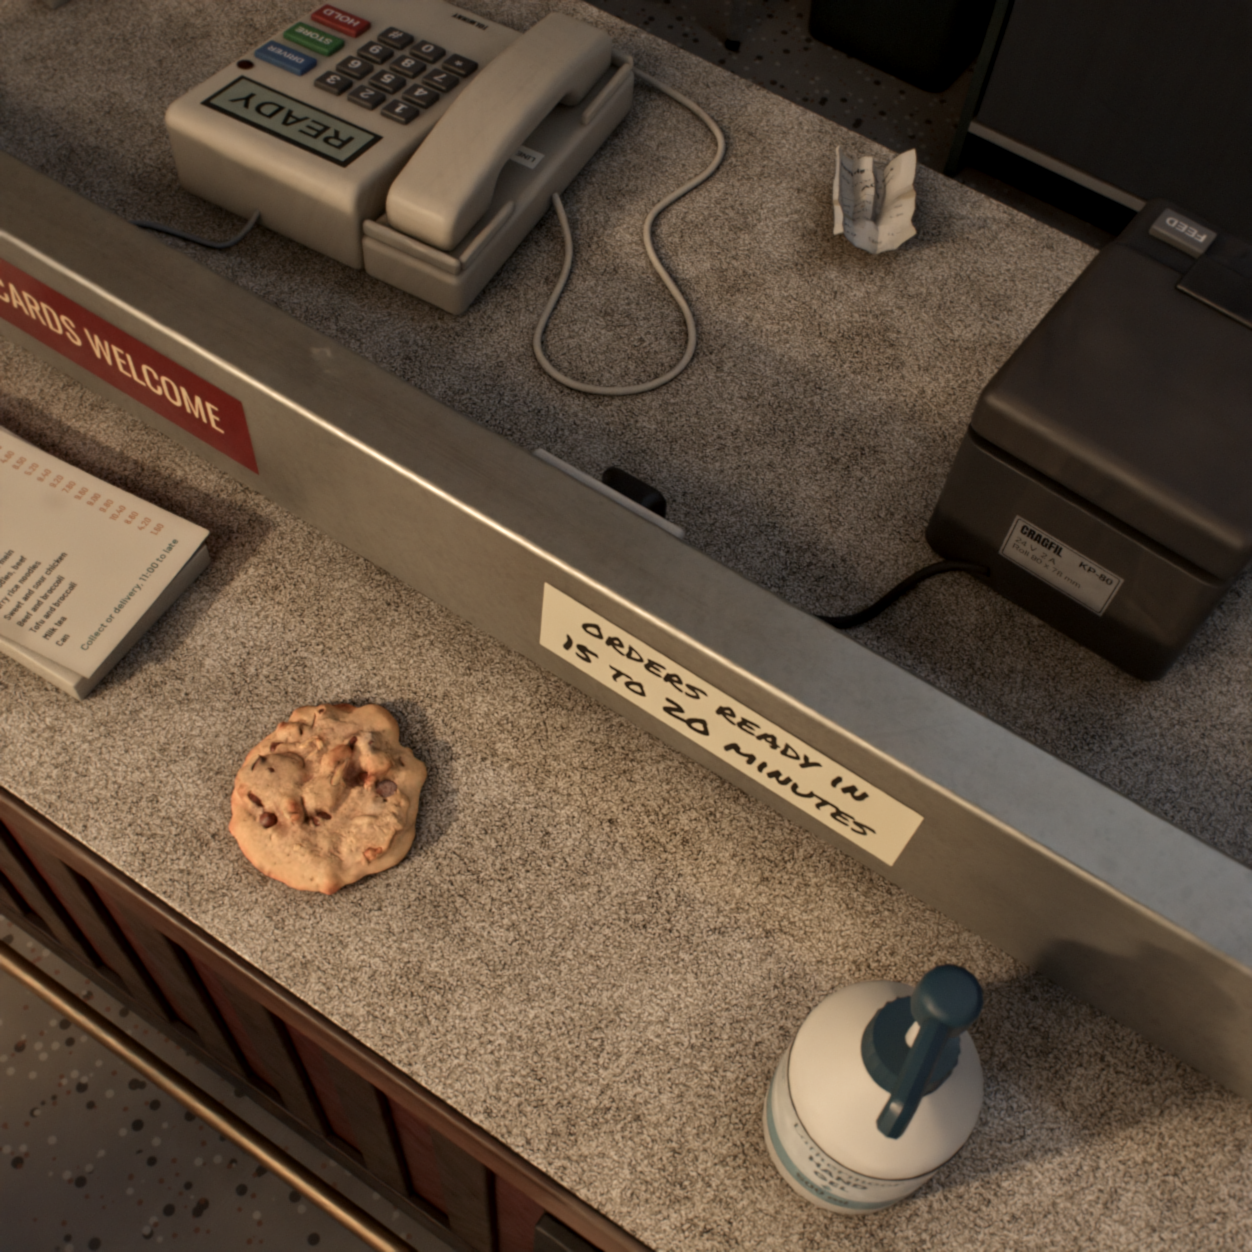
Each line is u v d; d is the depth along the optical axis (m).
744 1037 0.679
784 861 0.724
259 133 0.865
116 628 0.745
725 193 0.954
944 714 0.651
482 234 0.863
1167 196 2.148
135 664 0.757
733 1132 0.657
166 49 0.991
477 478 0.700
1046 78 2.122
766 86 2.435
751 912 0.710
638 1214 0.637
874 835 0.693
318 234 0.885
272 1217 1.516
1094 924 0.639
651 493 0.738
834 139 0.986
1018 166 2.316
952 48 2.366
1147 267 0.754
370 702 0.754
